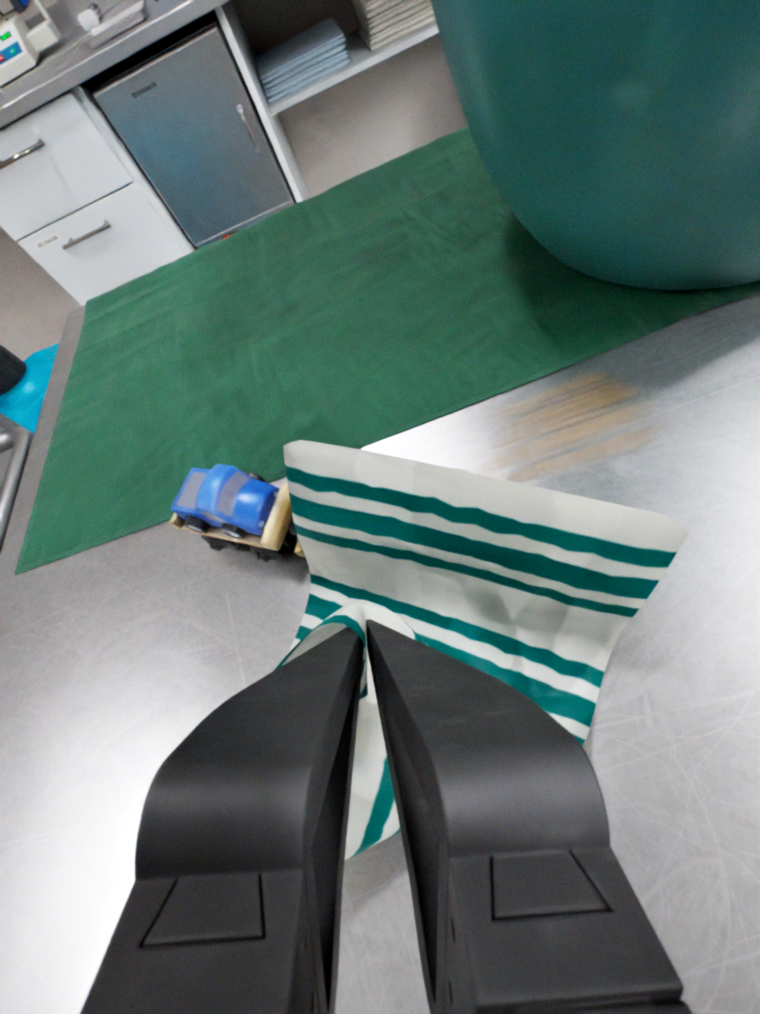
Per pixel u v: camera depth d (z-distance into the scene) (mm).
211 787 52
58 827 199
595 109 152
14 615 269
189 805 51
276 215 401
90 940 174
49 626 257
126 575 258
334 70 1318
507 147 194
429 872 75
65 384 380
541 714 63
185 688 213
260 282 362
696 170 154
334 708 73
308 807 52
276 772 54
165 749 201
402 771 90
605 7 127
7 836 204
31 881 192
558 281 264
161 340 365
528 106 168
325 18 1410
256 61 1386
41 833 200
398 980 142
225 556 243
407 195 357
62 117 1119
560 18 136
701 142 145
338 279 331
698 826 138
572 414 220
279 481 256
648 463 197
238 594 229
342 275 332
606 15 129
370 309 304
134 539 269
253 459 270
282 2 1363
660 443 200
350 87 1563
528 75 158
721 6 116
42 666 245
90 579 265
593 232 201
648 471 195
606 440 208
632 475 197
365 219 359
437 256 309
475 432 232
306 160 1718
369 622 123
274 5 1365
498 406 235
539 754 55
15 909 188
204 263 404
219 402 305
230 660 213
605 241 203
